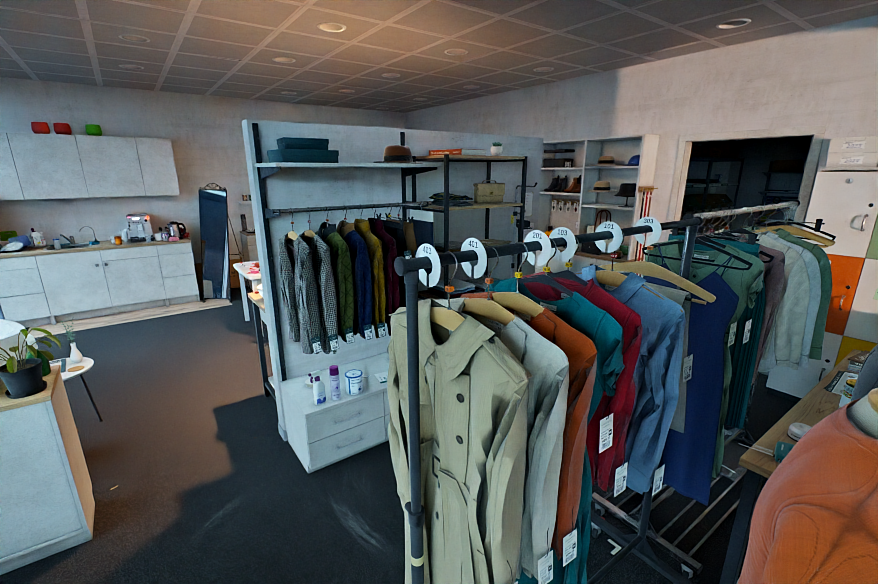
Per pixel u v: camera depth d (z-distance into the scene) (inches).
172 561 80.38
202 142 242.66
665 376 47.28
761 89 140.66
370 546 83.48
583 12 114.42
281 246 99.35
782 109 137.14
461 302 41.98
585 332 40.17
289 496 96.37
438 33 131.59
